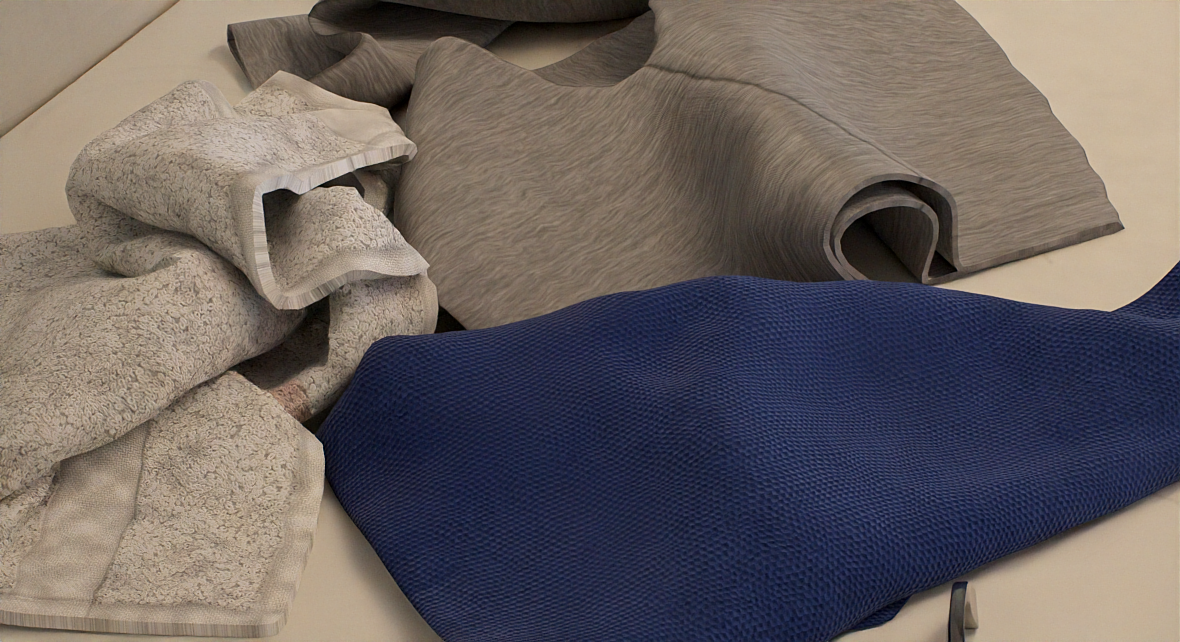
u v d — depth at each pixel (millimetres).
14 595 730
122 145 835
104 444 766
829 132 853
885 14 991
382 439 769
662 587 704
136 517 760
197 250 803
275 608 722
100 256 848
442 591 719
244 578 734
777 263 843
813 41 959
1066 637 708
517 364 779
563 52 1025
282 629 722
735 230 861
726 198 876
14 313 835
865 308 799
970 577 732
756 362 770
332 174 838
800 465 733
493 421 761
